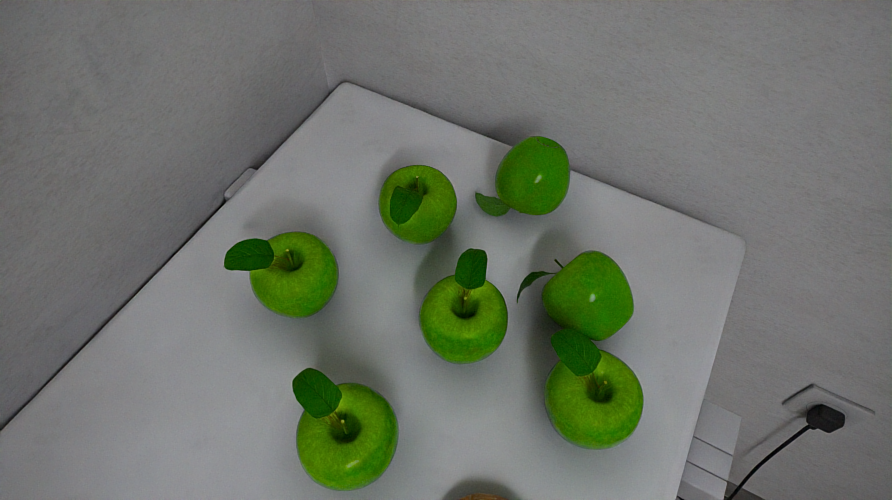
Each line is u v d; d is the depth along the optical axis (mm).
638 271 590
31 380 597
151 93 581
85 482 466
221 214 617
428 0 658
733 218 683
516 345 541
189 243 597
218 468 473
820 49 501
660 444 493
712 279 587
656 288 580
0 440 483
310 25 767
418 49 722
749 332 826
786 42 509
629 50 585
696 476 499
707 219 704
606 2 559
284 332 542
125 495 461
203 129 667
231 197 633
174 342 534
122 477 468
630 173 707
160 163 630
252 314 551
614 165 710
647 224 624
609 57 601
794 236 661
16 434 485
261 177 647
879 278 650
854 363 772
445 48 699
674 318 561
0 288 523
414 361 529
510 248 602
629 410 436
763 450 1056
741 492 1233
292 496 463
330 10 745
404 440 489
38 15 457
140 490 463
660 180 693
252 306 556
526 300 568
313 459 412
